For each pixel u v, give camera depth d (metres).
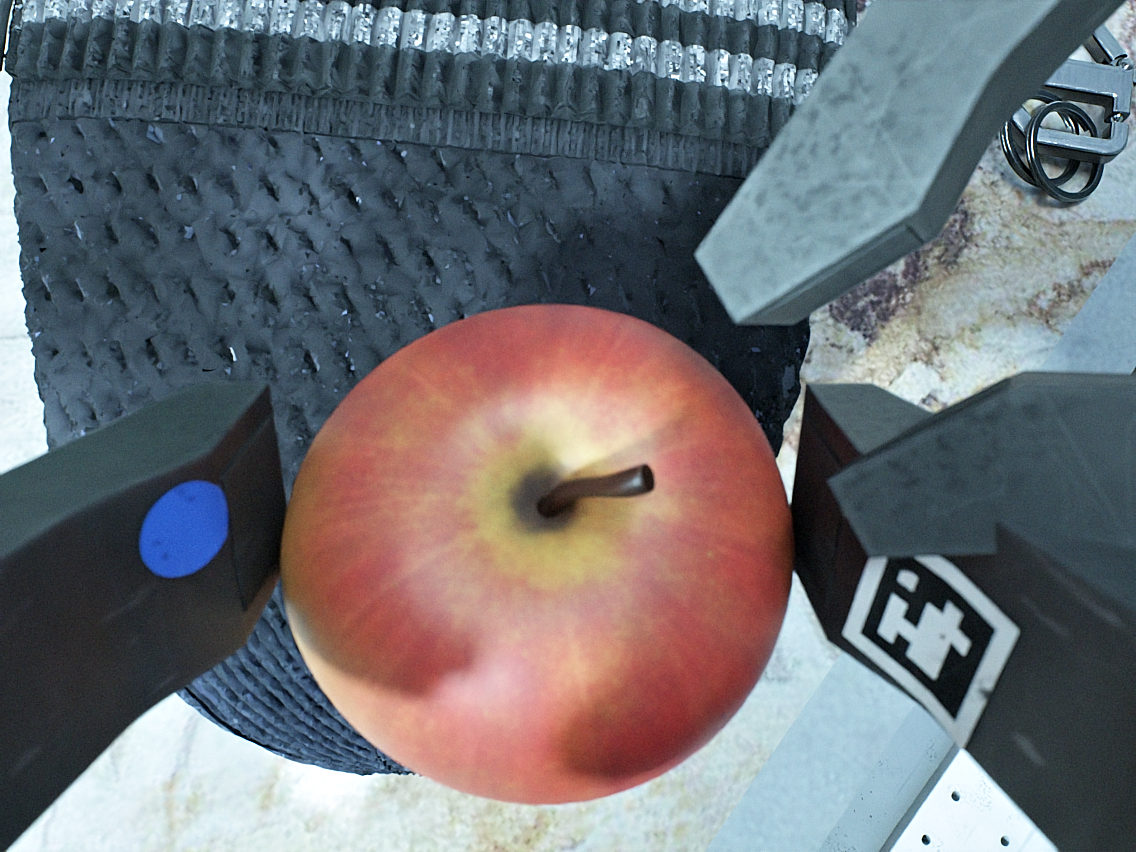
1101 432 0.071
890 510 0.080
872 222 0.078
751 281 0.084
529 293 0.186
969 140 0.081
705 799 0.198
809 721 0.205
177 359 0.176
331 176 0.190
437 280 0.185
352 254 0.185
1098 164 0.248
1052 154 0.246
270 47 0.195
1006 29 0.071
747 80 0.206
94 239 0.184
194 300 0.180
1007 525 0.074
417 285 0.184
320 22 0.198
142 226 0.184
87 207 0.187
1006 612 0.075
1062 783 0.071
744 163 0.203
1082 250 0.245
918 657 0.087
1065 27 0.078
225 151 0.189
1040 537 0.072
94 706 0.079
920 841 0.462
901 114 0.076
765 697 0.205
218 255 0.182
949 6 0.073
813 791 0.201
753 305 0.084
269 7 0.198
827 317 0.232
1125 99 0.246
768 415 0.192
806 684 0.207
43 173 0.191
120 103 0.191
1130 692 0.064
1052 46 0.081
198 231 0.184
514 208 0.193
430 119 0.195
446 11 0.201
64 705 0.075
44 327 0.184
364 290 0.182
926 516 0.078
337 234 0.185
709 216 0.198
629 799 0.196
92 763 0.080
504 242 0.189
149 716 0.191
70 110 0.192
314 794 0.191
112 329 0.181
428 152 0.193
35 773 0.073
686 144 0.202
